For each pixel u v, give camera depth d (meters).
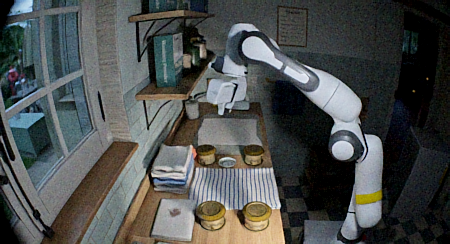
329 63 2.010
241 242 0.801
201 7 1.520
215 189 1.094
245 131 1.638
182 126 1.726
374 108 2.174
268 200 1.018
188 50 1.361
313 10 1.815
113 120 0.930
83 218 0.528
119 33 0.794
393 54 1.912
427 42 4.455
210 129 1.667
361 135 0.651
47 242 0.395
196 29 1.934
